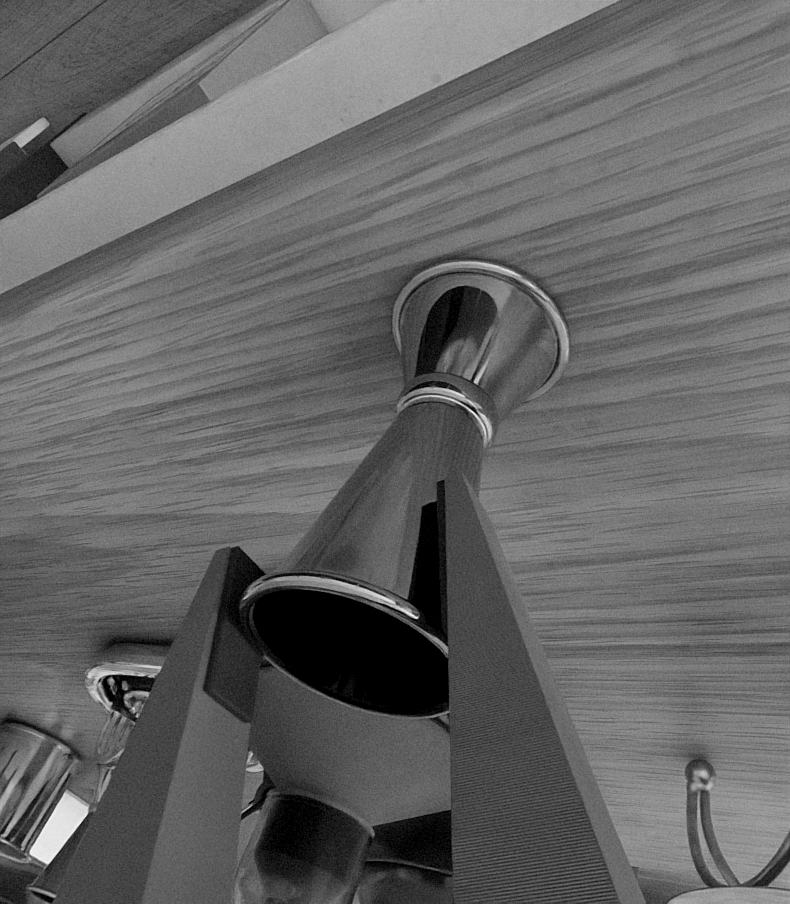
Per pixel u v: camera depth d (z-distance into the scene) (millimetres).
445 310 186
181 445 282
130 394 270
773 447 201
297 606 161
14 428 310
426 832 347
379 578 134
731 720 298
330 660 163
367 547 139
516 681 112
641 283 180
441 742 283
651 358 194
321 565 136
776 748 302
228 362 243
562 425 219
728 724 300
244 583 161
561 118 160
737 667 273
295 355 232
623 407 207
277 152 691
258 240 206
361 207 189
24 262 893
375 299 208
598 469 226
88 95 1458
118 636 428
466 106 174
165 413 272
